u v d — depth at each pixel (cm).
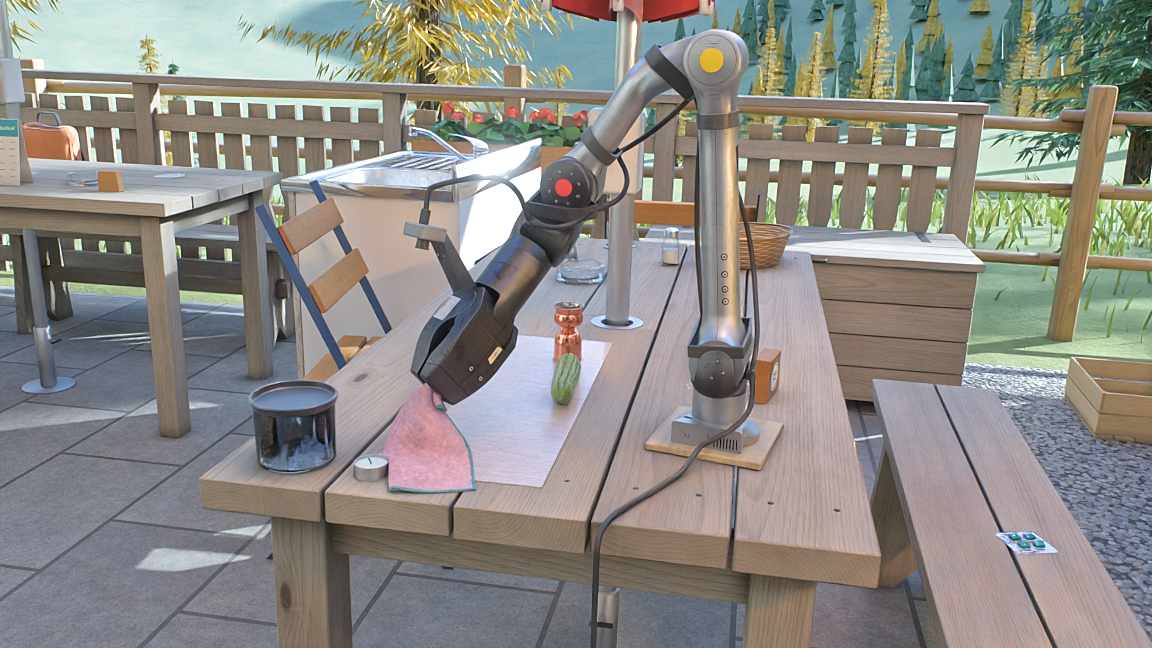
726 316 117.3
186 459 292.3
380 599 222.5
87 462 288.7
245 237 346.1
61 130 395.9
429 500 105.8
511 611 219.1
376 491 107.5
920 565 157.8
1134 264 430.4
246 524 254.8
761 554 99.3
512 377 144.2
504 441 121.3
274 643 205.7
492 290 117.4
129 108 433.1
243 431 313.7
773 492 109.8
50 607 216.6
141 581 227.5
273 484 108.5
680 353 157.8
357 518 107.5
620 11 158.3
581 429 125.9
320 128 414.6
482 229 272.3
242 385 354.3
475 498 106.3
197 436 309.0
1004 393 367.0
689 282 204.6
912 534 167.3
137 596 221.5
